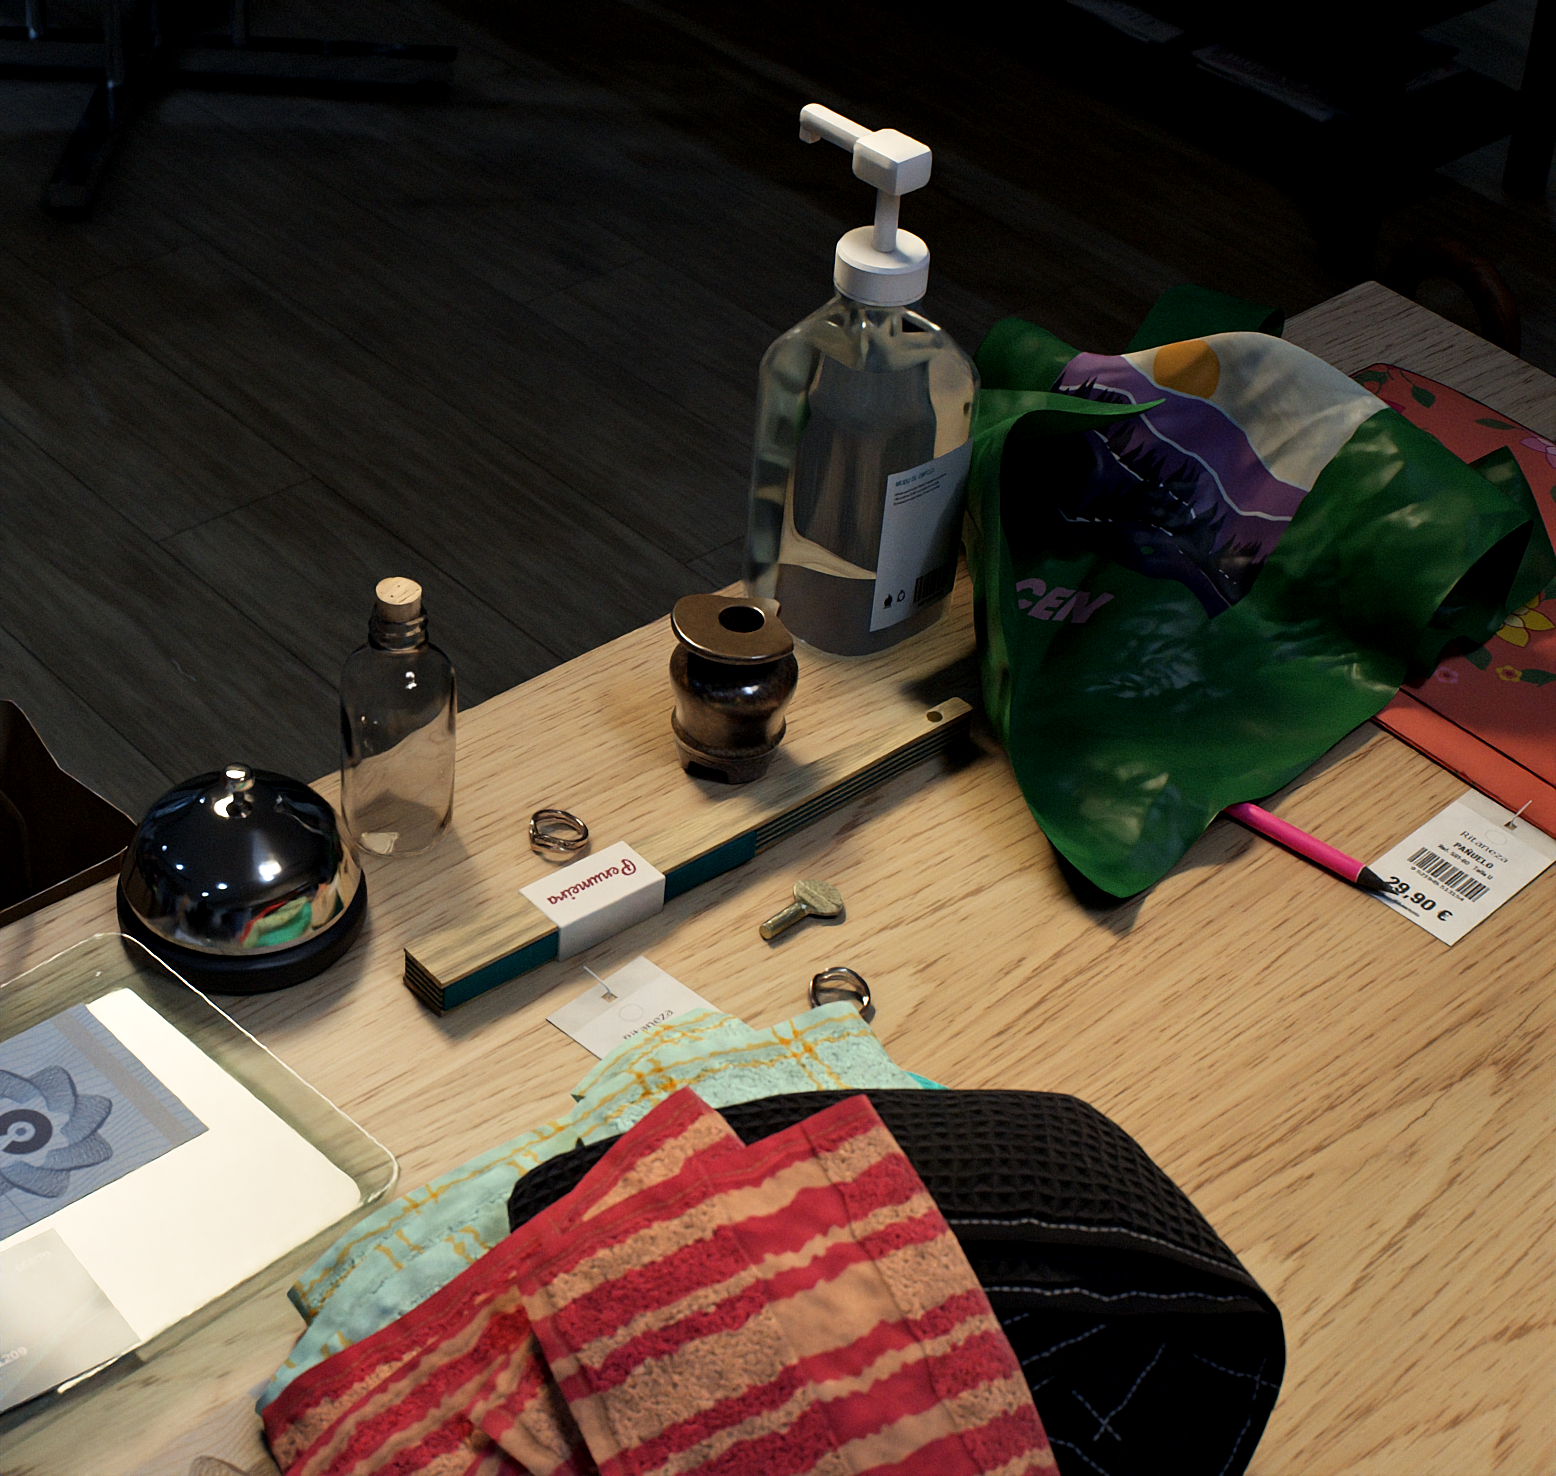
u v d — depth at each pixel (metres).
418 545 2.789
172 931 0.952
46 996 0.960
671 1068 0.834
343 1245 0.836
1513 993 0.936
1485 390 1.245
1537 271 3.195
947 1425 0.712
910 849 1.007
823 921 0.979
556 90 3.579
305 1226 0.876
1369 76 3.032
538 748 1.058
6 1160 0.894
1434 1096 0.900
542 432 2.945
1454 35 3.720
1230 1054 0.920
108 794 2.501
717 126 3.493
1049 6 3.462
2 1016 0.953
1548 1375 0.805
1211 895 0.982
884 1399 0.714
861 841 1.011
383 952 0.973
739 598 1.026
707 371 3.033
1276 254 3.225
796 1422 0.714
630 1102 0.829
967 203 3.327
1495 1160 0.876
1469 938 0.959
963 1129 0.783
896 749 1.029
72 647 2.672
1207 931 0.968
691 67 3.628
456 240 3.272
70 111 3.563
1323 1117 0.895
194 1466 0.803
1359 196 3.108
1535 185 3.330
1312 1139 0.888
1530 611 1.102
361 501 2.852
